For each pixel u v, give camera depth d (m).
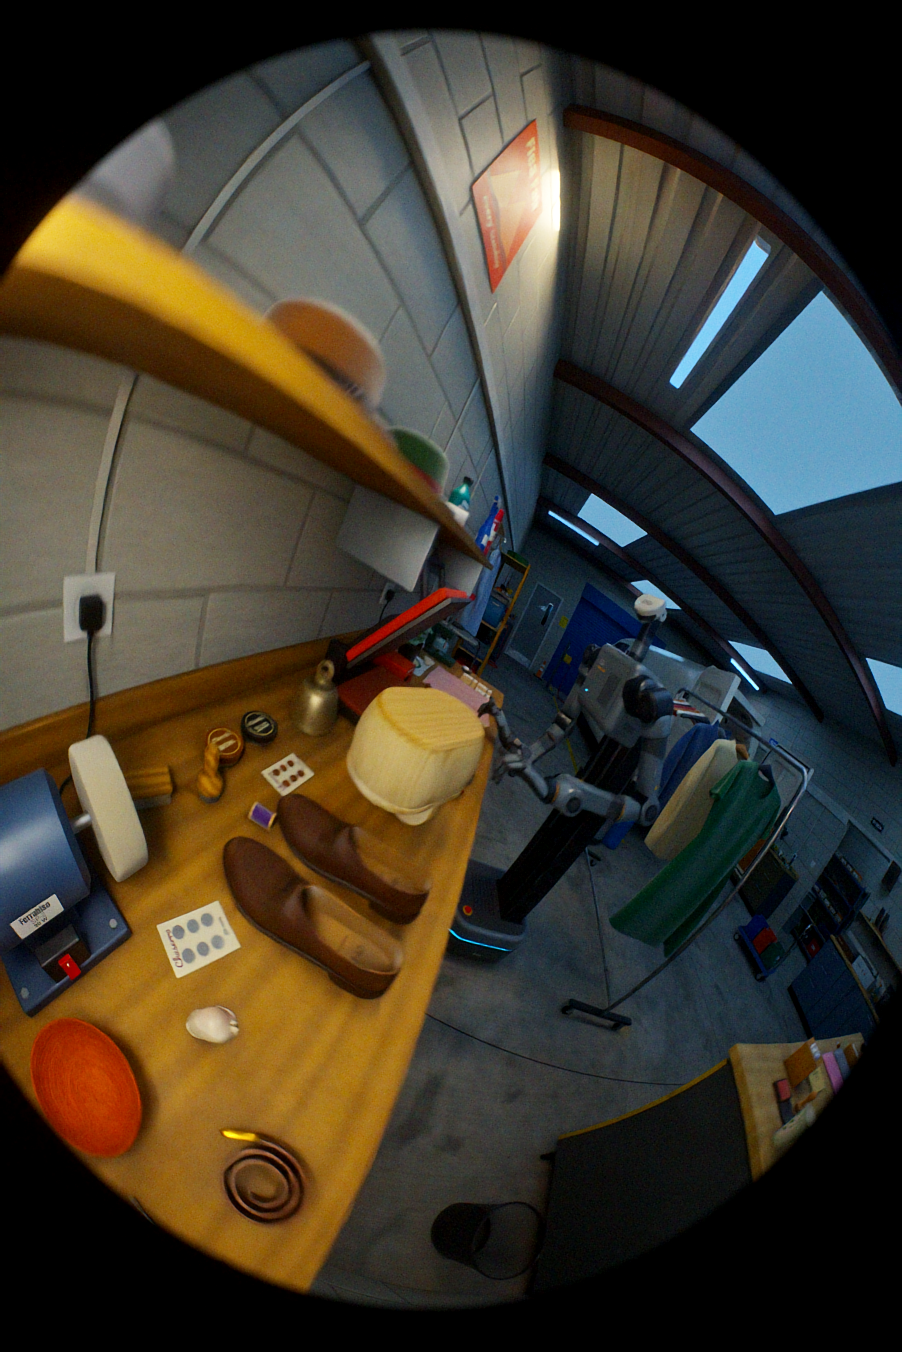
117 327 0.075
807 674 2.619
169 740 0.450
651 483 2.804
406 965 0.372
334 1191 0.085
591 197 0.542
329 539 0.775
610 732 0.939
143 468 0.271
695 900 1.013
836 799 1.942
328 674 0.708
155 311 0.066
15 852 0.079
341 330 0.229
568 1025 1.040
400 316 0.522
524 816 2.579
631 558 5.362
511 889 1.327
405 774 0.475
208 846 0.360
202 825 0.379
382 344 0.539
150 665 0.417
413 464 0.554
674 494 2.655
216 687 0.587
